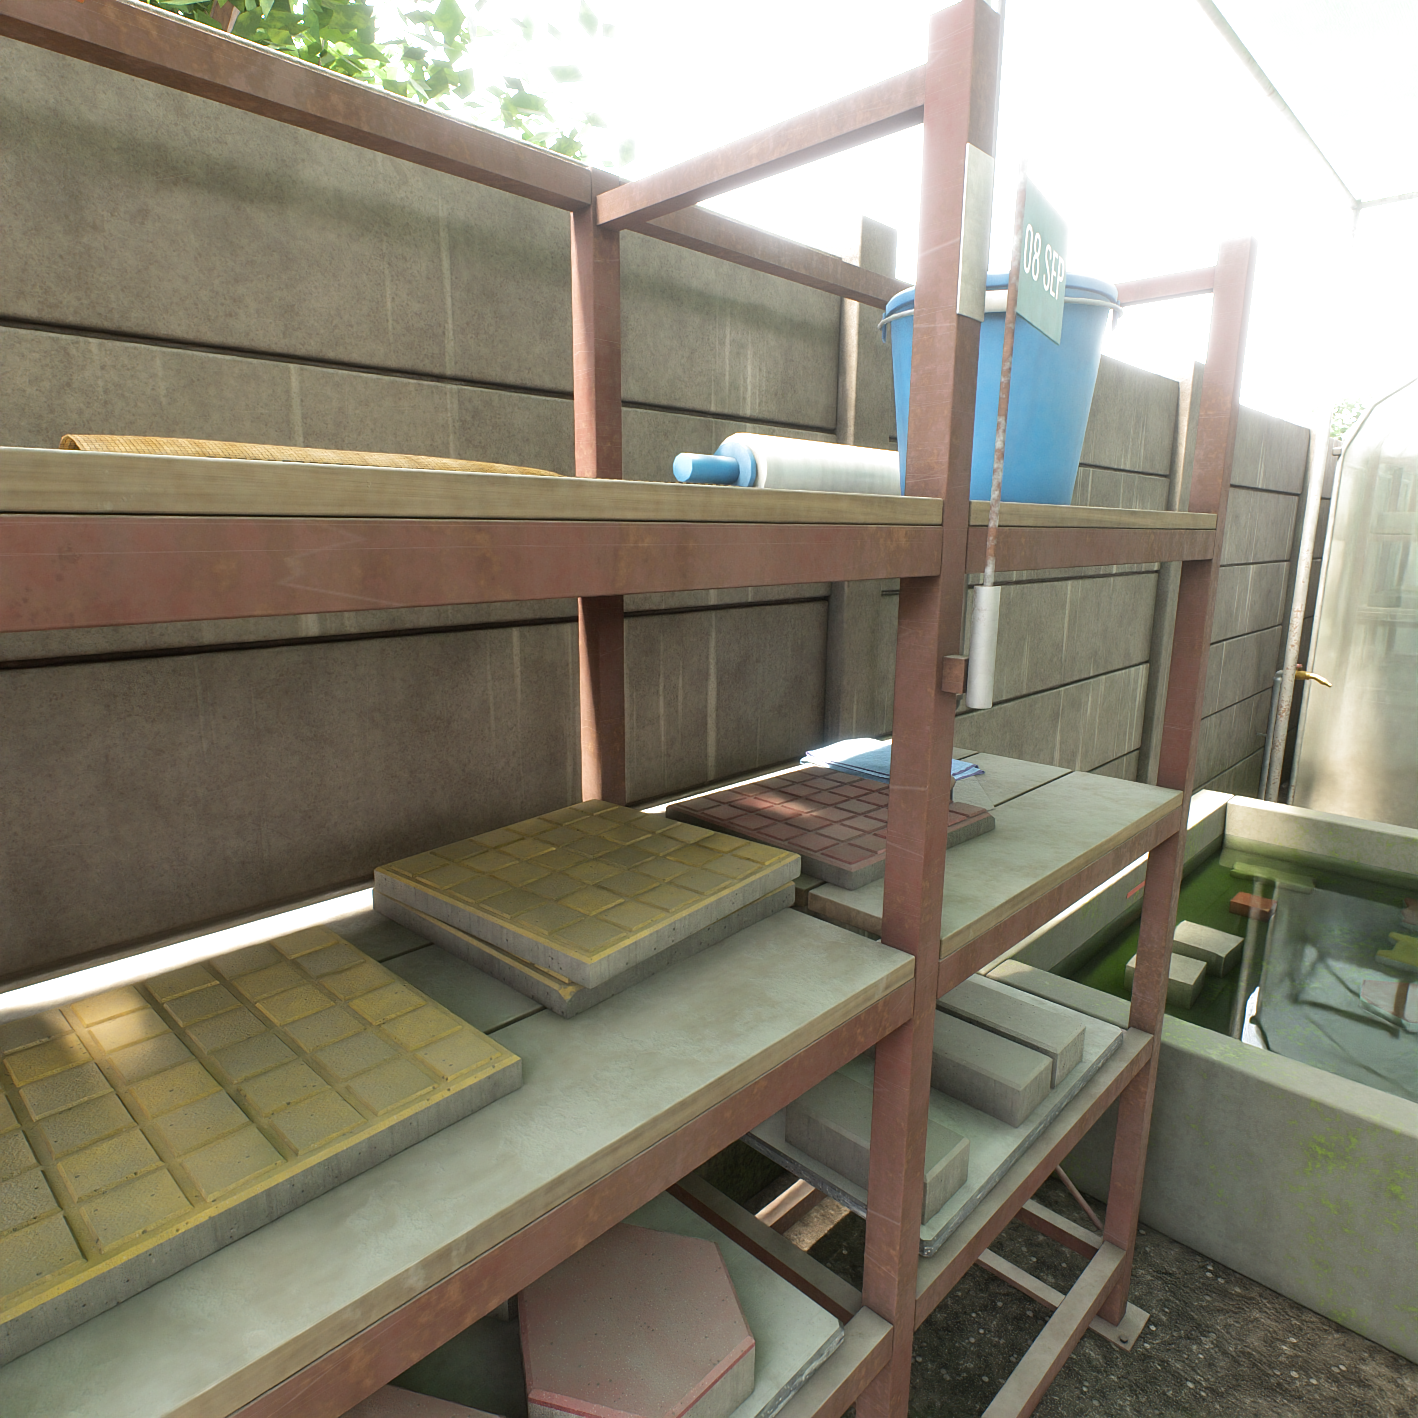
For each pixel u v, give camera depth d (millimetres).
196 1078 567
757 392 1454
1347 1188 1477
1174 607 2984
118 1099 546
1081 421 1013
